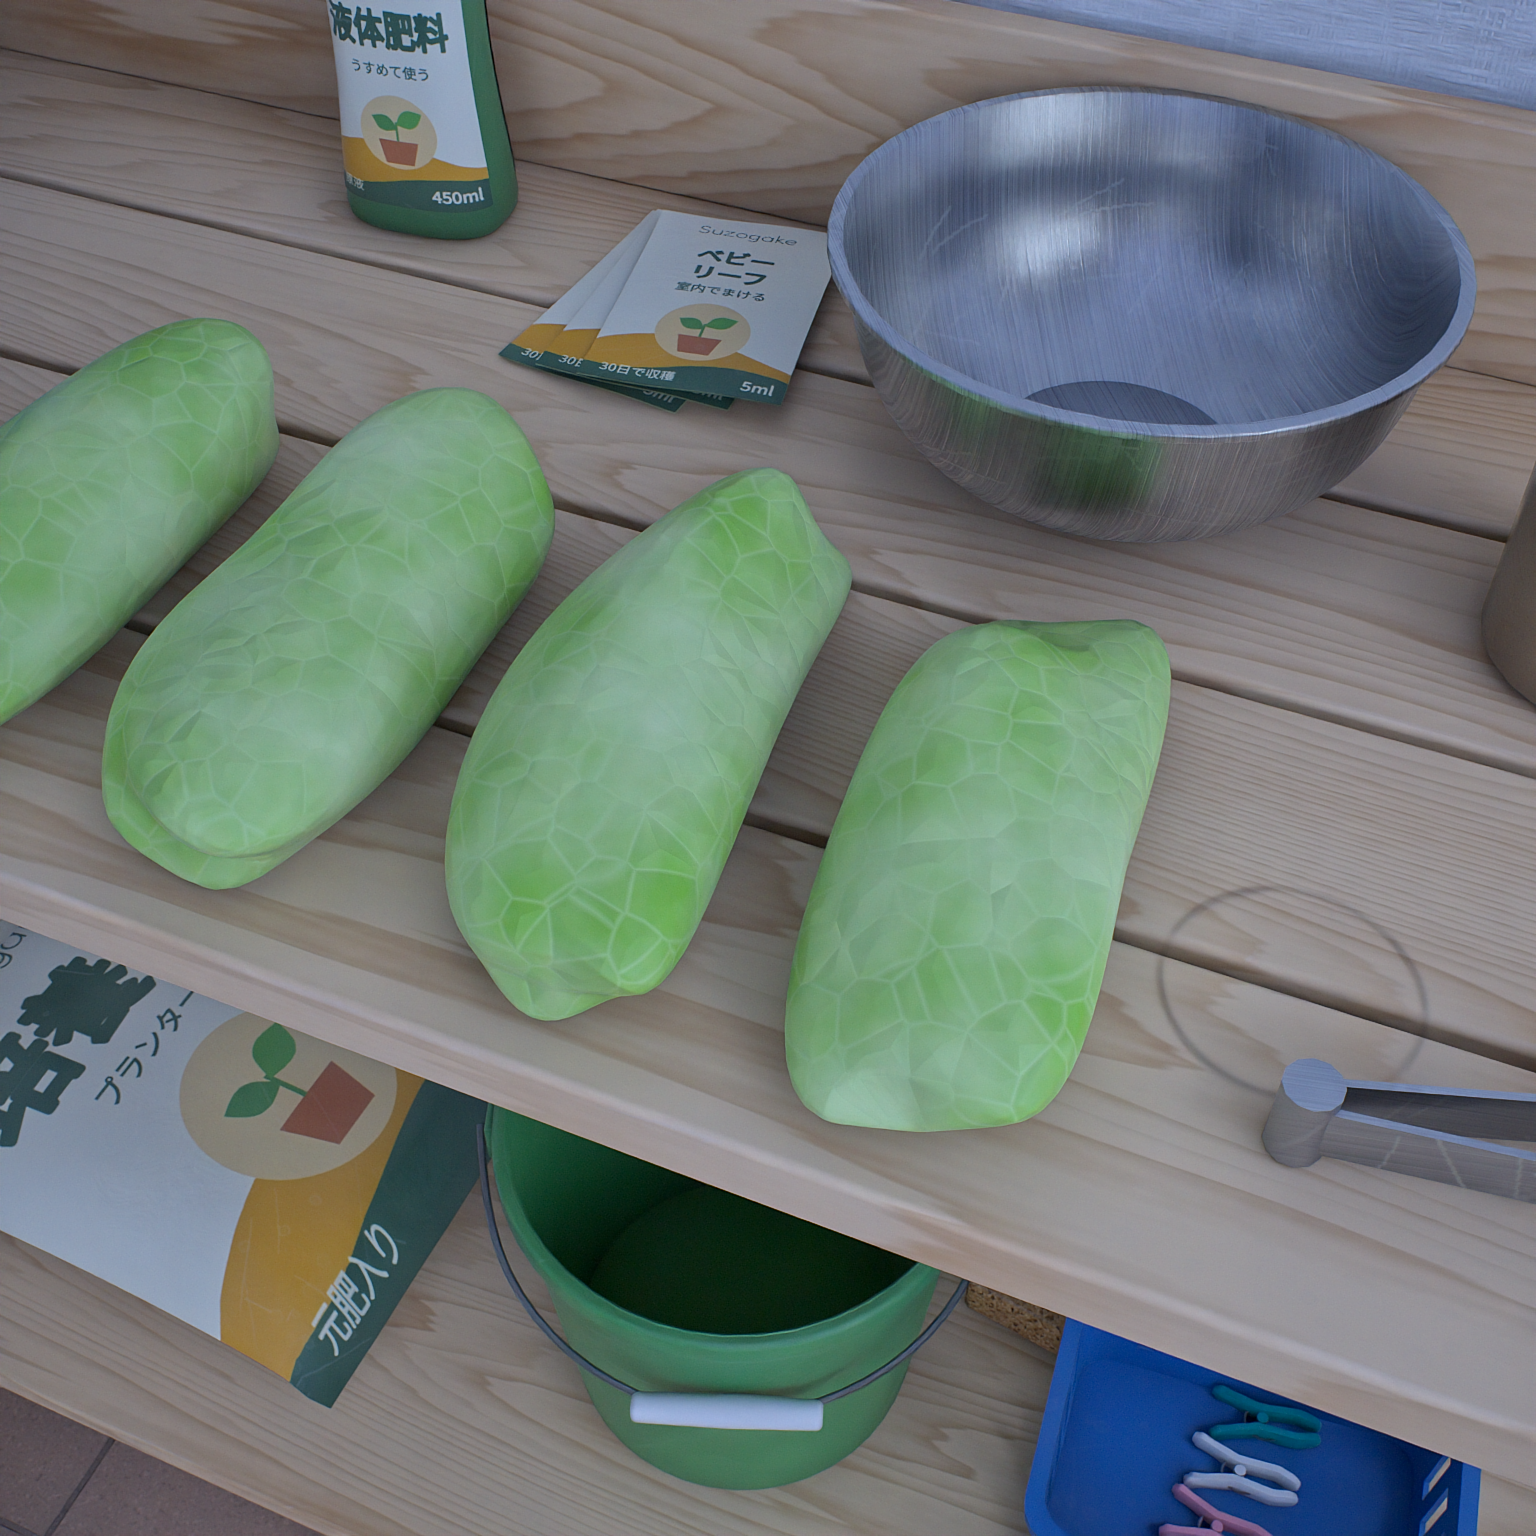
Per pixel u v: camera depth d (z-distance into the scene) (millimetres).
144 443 608
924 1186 482
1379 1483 1012
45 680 578
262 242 786
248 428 637
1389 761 583
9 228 794
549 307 760
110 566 592
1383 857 556
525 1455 1028
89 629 586
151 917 542
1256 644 619
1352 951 533
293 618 550
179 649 545
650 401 706
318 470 600
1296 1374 458
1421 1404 445
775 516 585
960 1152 489
